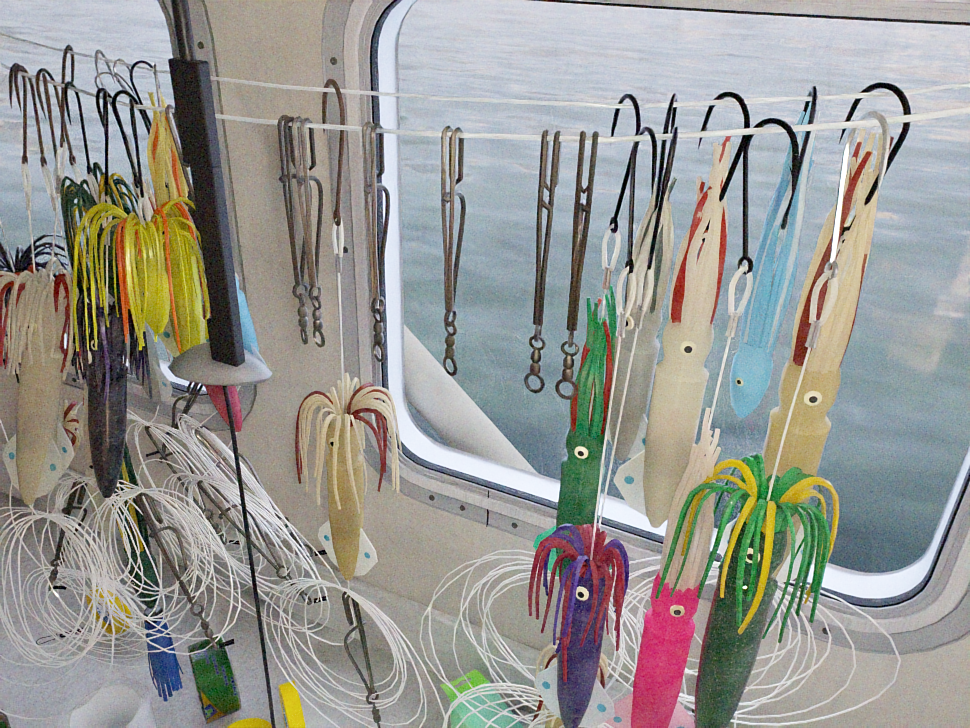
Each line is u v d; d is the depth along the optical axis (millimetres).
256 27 822
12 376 1302
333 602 1160
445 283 545
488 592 1030
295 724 980
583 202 472
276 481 1124
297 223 908
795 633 849
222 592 1249
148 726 974
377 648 1161
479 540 997
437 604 1084
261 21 817
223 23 838
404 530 1050
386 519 1056
